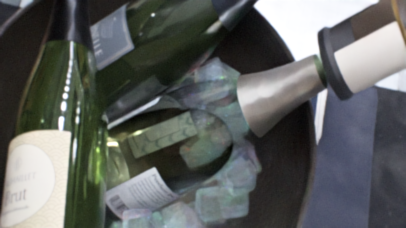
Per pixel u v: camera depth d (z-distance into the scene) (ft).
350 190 2.525
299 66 2.012
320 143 2.611
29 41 2.377
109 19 2.249
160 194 2.172
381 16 1.875
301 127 2.200
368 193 2.520
